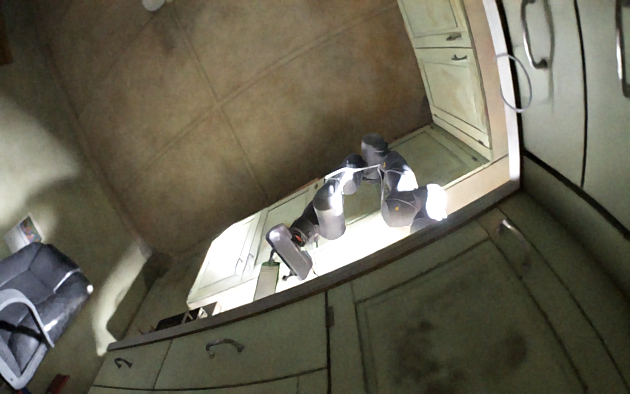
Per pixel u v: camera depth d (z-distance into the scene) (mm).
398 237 1150
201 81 2099
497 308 303
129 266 2605
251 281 1293
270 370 442
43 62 1723
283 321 531
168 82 2092
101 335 1901
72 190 2048
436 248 465
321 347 433
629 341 105
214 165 2450
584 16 128
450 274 404
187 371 531
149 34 1878
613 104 131
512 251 350
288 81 2101
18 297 365
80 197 2144
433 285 409
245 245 1586
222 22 1876
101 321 1966
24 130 1466
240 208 2647
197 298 1383
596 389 116
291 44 1964
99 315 1969
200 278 1550
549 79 246
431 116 2163
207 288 1406
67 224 1894
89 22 1734
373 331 408
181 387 494
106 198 2534
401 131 2245
